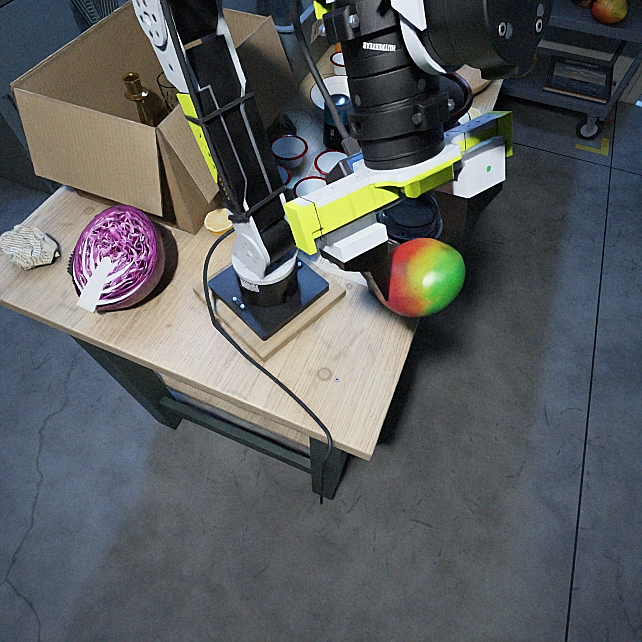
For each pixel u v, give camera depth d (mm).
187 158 635
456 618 1176
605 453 1414
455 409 1491
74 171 688
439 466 1390
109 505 1322
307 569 1236
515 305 1721
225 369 636
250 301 652
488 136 313
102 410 1482
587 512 1319
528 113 2402
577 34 2309
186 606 1187
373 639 1151
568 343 1631
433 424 1463
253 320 642
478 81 972
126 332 668
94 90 777
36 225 785
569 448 1422
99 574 1226
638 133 2314
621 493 1349
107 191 686
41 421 1460
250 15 769
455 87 580
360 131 272
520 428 1457
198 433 1442
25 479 1360
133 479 1363
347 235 290
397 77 243
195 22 386
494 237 1911
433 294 317
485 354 1604
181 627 1162
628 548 1268
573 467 1390
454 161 281
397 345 658
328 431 582
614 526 1299
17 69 1670
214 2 387
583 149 2238
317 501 1332
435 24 201
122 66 816
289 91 829
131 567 1235
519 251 1870
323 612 1182
